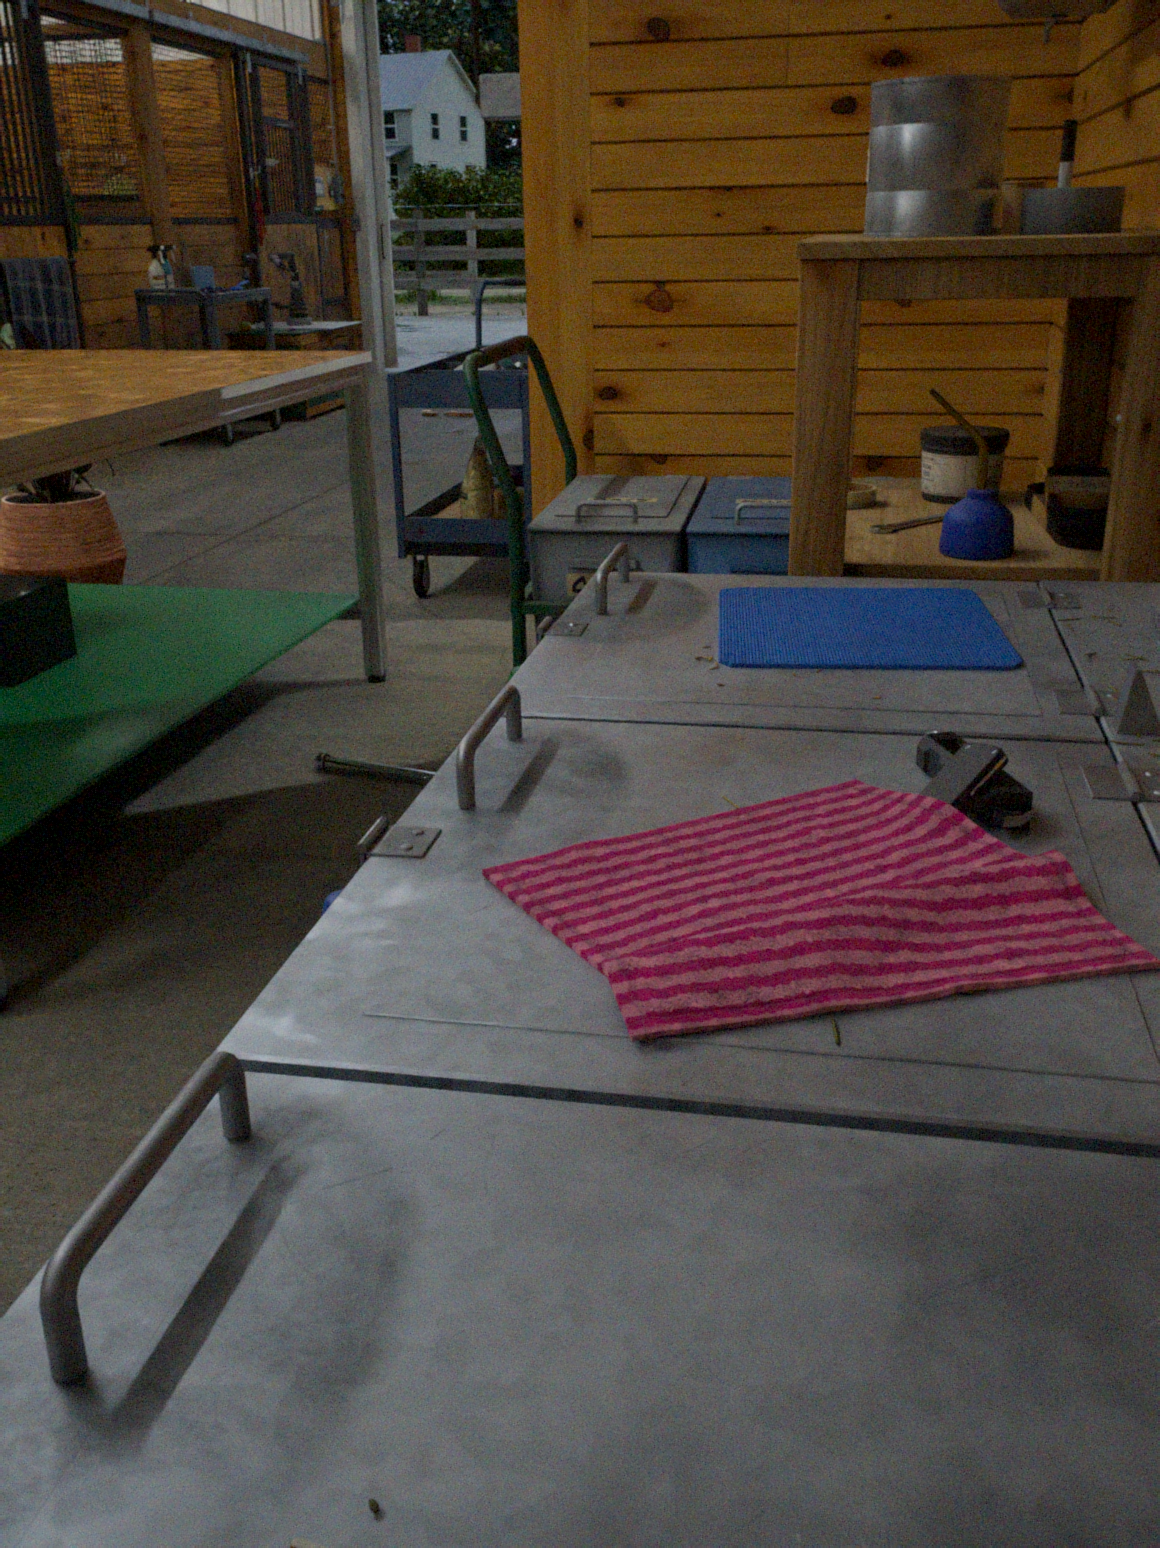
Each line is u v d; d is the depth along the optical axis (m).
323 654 4.257
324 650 4.298
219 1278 0.537
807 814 0.934
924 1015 0.704
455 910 0.821
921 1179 0.587
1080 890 0.807
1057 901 0.800
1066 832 0.910
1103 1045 0.676
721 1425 0.467
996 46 2.677
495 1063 0.673
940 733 1.013
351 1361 0.496
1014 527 1.911
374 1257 0.546
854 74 2.736
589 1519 0.435
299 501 6.662
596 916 0.802
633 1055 0.678
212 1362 0.497
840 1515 0.435
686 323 2.952
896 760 1.036
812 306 1.605
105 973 2.445
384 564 5.384
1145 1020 0.700
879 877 0.843
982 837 0.882
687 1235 0.554
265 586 5.083
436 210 31.648
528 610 2.509
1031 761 1.029
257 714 3.740
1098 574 1.686
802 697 1.177
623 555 1.559
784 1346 0.499
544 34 2.812
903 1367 0.489
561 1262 0.541
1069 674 1.228
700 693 1.192
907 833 0.896
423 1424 0.470
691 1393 0.480
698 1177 0.588
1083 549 1.772
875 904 0.773
